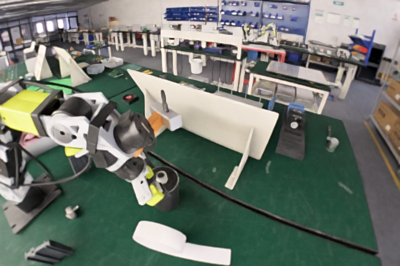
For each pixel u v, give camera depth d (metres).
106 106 0.237
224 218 0.336
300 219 0.295
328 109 2.081
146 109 0.561
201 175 0.471
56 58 2.032
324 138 0.567
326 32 3.878
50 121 0.173
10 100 0.177
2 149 0.189
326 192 0.345
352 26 3.301
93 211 0.332
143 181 0.257
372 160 1.061
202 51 2.012
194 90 0.368
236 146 0.508
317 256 0.200
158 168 0.364
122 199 0.381
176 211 0.359
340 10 3.386
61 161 0.472
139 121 0.239
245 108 0.311
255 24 4.689
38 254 0.160
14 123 0.171
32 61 1.423
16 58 6.366
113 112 0.263
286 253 0.227
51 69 1.524
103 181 0.429
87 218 0.310
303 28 4.037
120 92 1.016
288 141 0.549
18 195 0.258
